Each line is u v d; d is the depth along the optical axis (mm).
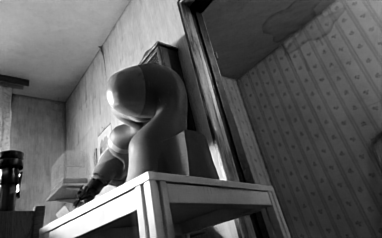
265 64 3418
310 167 2826
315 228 2719
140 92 837
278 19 2939
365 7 2664
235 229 1217
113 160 1509
